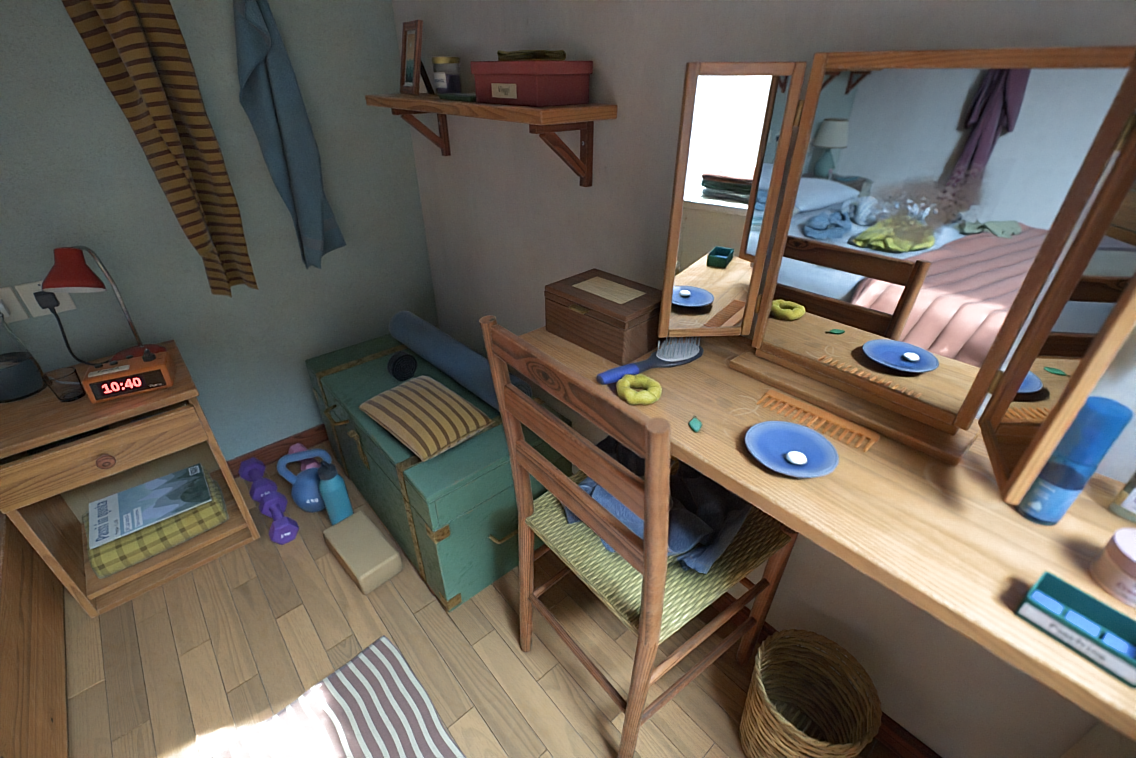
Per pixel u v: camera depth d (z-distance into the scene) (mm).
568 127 1036
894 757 1031
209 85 1302
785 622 1158
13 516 1108
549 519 987
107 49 1123
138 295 1375
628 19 930
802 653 1029
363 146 1600
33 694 965
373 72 1537
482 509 1210
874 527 571
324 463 1433
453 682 1160
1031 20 558
